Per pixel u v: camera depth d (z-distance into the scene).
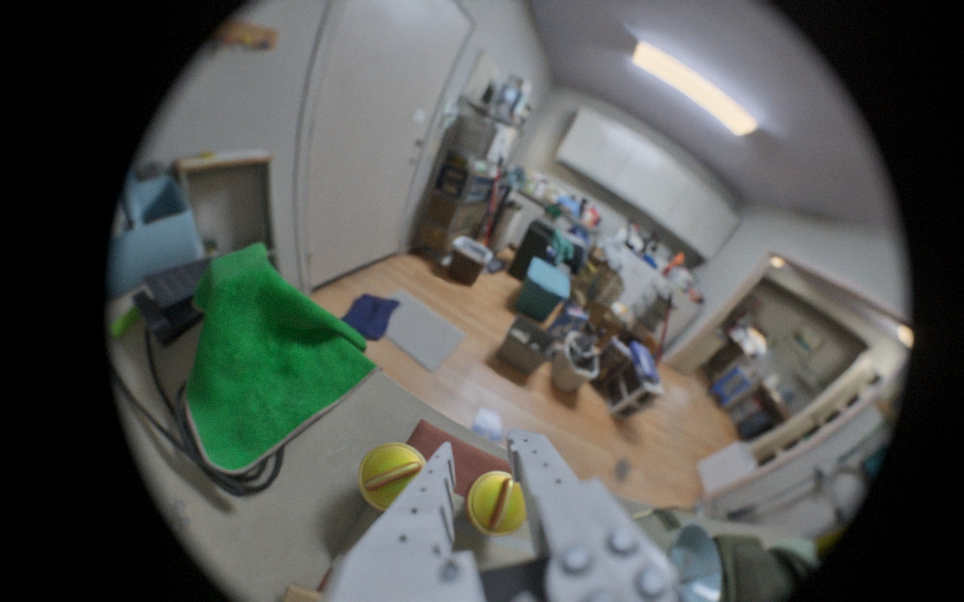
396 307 1.455
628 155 2.434
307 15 0.269
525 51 1.472
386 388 0.207
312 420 0.141
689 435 1.757
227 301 0.103
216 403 0.094
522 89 1.436
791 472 0.649
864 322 0.869
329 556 0.078
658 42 0.860
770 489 0.717
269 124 0.465
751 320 3.155
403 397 0.208
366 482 0.105
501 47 1.221
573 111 2.572
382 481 0.107
